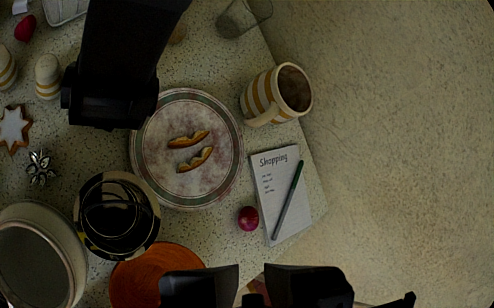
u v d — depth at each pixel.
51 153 0.236
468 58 0.211
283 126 0.438
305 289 0.106
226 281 0.139
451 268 0.325
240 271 0.360
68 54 0.252
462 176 0.281
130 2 0.098
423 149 0.330
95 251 0.196
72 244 0.174
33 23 0.200
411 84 0.308
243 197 0.377
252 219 0.344
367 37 0.331
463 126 0.259
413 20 0.259
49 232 0.148
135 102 0.165
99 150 0.271
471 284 0.275
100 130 0.273
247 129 0.393
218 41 0.380
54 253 0.217
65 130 0.248
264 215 0.384
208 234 0.339
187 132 0.331
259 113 0.353
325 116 0.461
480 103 0.220
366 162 0.428
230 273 0.150
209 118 0.349
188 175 0.326
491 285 0.211
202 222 0.336
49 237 0.142
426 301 0.388
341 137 0.451
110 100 0.166
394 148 0.373
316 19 0.384
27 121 0.213
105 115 0.171
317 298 0.098
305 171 0.458
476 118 0.234
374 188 0.433
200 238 0.331
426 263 0.377
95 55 0.122
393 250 0.439
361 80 0.374
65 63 0.250
